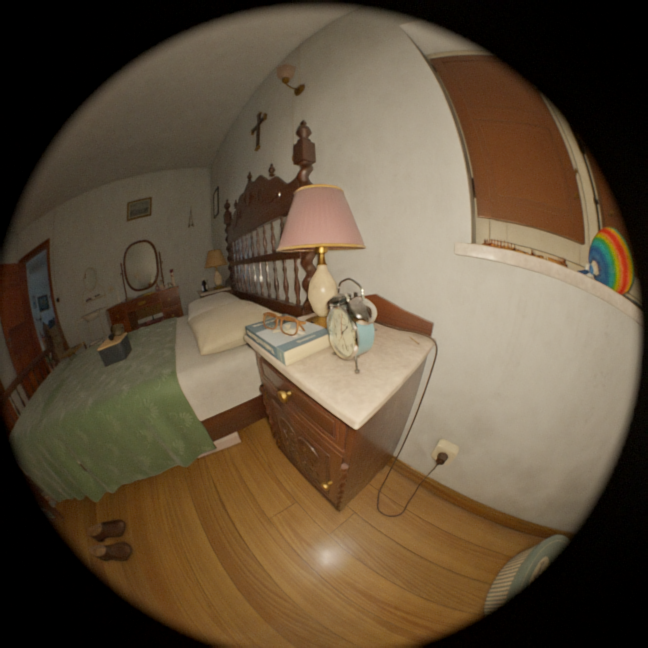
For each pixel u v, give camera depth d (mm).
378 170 397
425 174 309
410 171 333
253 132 762
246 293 1250
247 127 809
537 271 177
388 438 444
